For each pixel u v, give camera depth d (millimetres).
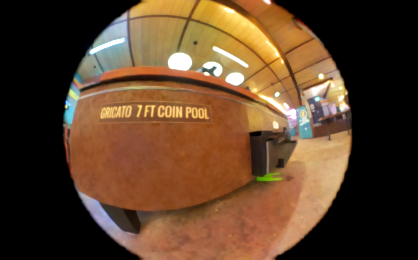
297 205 171
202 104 285
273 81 2444
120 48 552
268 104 534
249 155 352
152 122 203
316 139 1416
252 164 347
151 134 198
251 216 289
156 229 183
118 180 120
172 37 951
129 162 153
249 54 1489
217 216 355
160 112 218
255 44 1117
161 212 350
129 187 133
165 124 220
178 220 306
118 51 585
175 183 201
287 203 247
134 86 184
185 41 1137
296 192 286
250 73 2264
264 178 743
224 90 349
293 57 967
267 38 760
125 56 861
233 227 238
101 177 84
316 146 883
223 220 311
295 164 736
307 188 232
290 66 1277
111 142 133
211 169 259
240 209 386
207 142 269
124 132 160
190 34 969
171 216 333
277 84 2569
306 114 2216
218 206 463
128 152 158
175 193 193
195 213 393
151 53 1190
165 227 221
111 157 125
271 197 395
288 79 2032
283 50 939
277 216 195
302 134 2488
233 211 381
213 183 252
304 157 779
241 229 209
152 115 206
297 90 2352
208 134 276
